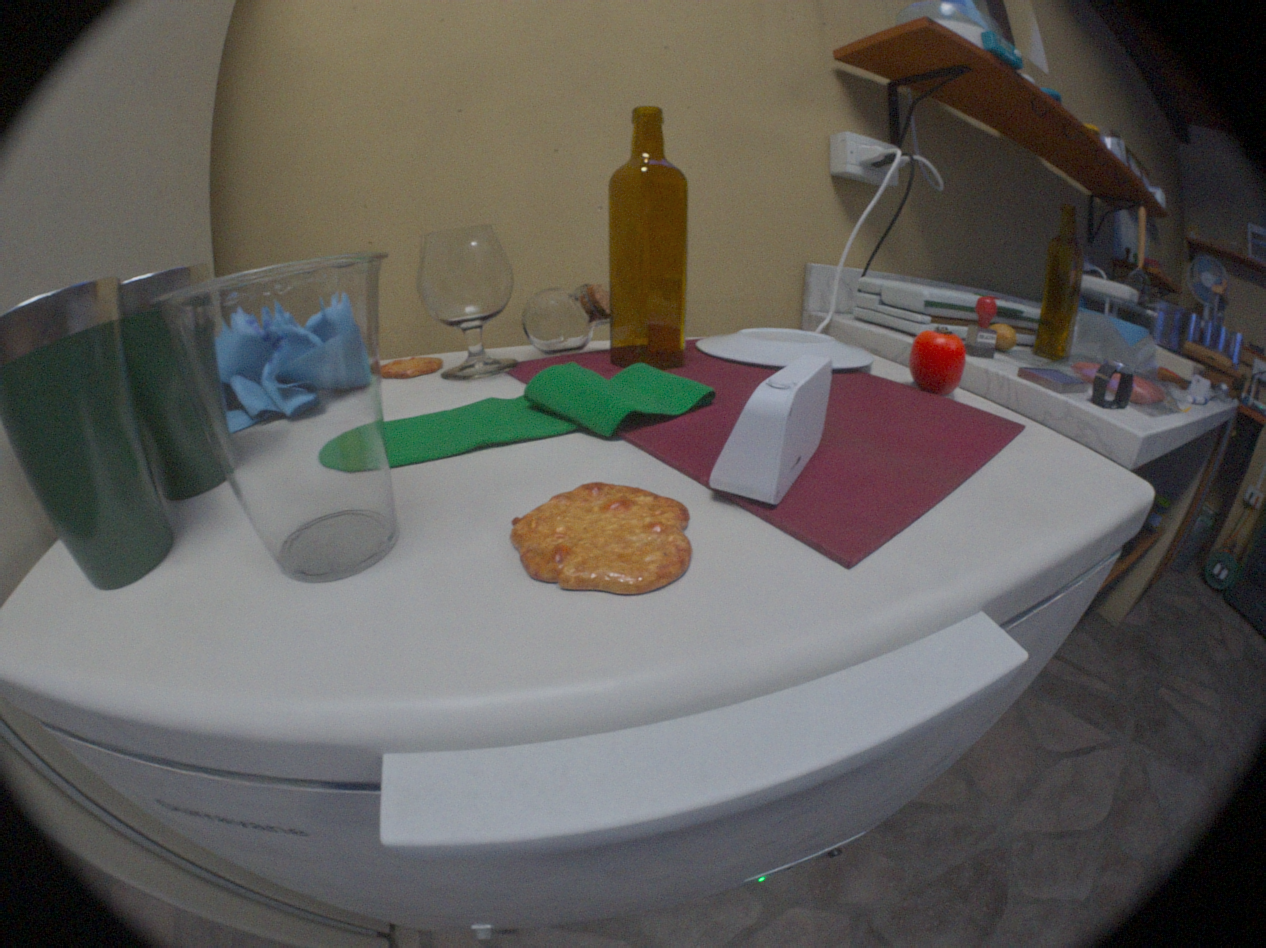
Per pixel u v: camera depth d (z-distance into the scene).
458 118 0.510
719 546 0.194
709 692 0.135
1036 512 0.205
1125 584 0.921
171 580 0.151
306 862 0.180
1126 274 0.967
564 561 0.172
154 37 0.135
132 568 0.143
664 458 0.266
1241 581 0.703
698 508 0.223
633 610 0.160
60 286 0.170
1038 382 0.368
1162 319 0.658
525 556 0.178
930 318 0.549
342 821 0.146
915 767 0.323
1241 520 0.906
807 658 0.142
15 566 0.125
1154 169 0.783
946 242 0.769
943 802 0.633
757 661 0.139
